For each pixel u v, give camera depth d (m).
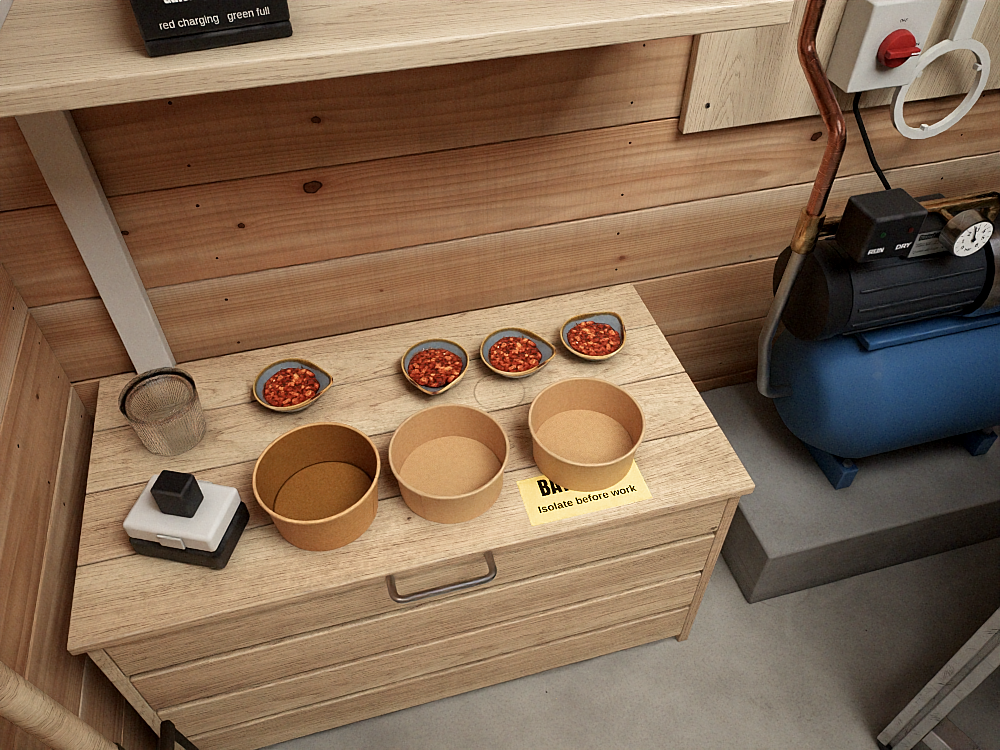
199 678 0.992
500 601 1.061
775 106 1.117
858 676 1.290
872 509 1.330
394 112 0.995
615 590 1.130
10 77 0.619
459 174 1.084
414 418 1.002
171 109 0.919
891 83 1.072
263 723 1.129
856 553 1.345
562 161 1.114
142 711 1.012
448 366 1.116
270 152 0.988
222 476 1.013
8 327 0.976
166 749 0.943
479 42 0.679
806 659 1.311
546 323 1.218
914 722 1.124
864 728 1.232
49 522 0.989
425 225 1.128
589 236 1.223
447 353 1.138
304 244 1.097
